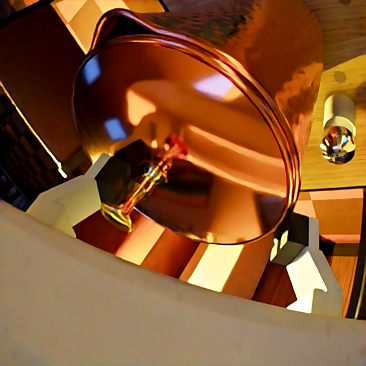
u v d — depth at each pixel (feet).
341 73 0.697
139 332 0.186
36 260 0.214
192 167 0.304
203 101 0.243
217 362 0.174
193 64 0.225
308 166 1.034
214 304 0.211
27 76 1.443
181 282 0.226
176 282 0.225
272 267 5.191
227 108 0.237
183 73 0.234
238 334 0.192
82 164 8.100
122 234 5.615
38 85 1.502
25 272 0.204
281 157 0.249
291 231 0.309
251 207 0.313
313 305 0.236
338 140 0.601
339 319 0.204
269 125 0.232
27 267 0.208
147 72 0.251
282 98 0.251
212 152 0.277
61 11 4.007
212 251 4.829
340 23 0.581
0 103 8.789
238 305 0.213
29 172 12.693
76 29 4.216
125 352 0.173
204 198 0.335
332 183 1.018
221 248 4.768
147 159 0.333
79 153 1.752
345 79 0.702
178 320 0.197
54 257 0.220
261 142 0.246
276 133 0.233
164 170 0.331
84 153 1.776
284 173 0.260
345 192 3.802
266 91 0.221
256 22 0.312
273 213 0.309
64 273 0.212
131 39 0.236
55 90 1.586
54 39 1.534
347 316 1.424
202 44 0.216
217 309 0.207
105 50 0.262
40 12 1.424
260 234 0.354
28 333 0.166
